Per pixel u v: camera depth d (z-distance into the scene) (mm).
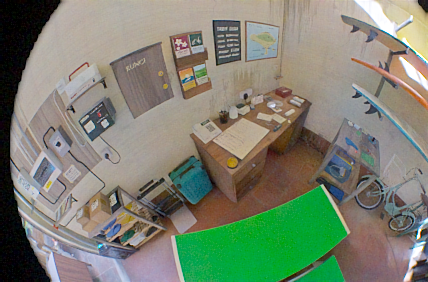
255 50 1124
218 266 492
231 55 985
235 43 928
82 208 429
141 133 800
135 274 730
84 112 375
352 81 1013
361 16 438
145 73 543
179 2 429
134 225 919
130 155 797
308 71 1380
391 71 546
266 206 1434
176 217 1327
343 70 1027
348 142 1018
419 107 383
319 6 693
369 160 856
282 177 1687
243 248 562
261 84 1538
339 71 1073
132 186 915
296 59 1393
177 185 1062
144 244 1038
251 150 1011
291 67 1521
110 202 636
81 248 353
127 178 845
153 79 601
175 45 618
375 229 937
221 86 1134
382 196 892
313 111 1665
